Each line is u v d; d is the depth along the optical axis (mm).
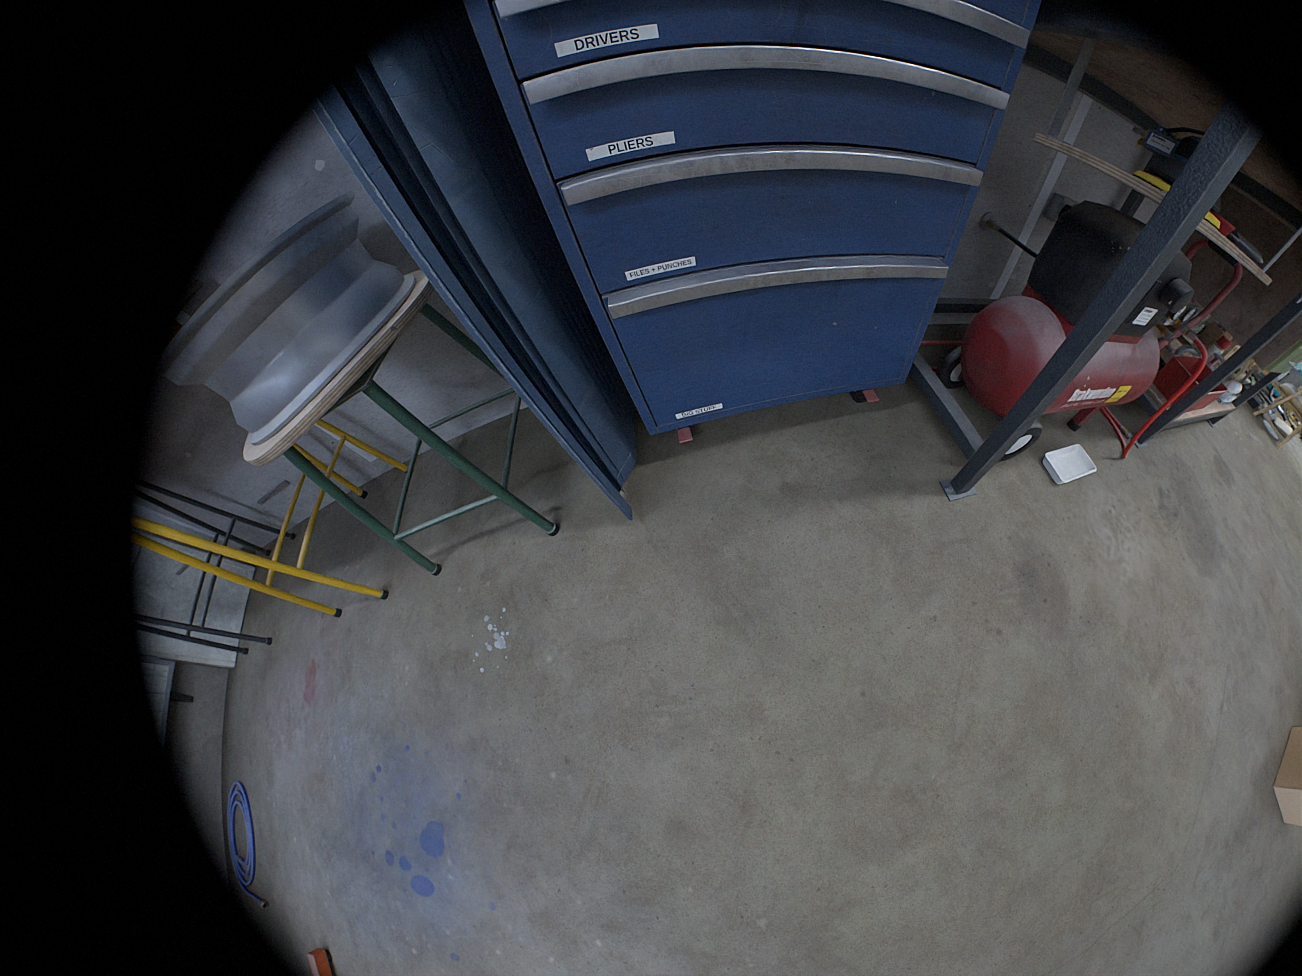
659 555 700
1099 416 918
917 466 796
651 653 622
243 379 151
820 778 539
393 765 482
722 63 157
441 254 202
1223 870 340
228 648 440
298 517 713
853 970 384
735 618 652
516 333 355
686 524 729
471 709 556
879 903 441
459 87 128
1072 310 454
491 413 843
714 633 640
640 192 273
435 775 490
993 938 390
